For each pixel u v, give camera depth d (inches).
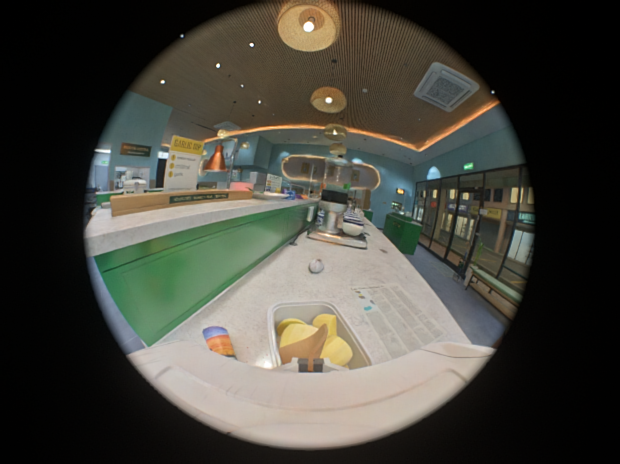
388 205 239.79
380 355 6.21
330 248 28.65
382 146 183.02
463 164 75.25
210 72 45.51
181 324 5.36
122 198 2.97
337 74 62.48
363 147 213.38
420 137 111.63
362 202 220.72
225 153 236.23
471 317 26.49
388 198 237.75
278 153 269.88
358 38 24.93
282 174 272.35
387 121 112.97
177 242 6.14
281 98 105.63
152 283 3.89
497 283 25.08
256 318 9.36
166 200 6.85
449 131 68.59
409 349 5.95
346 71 56.45
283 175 272.23
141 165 63.25
